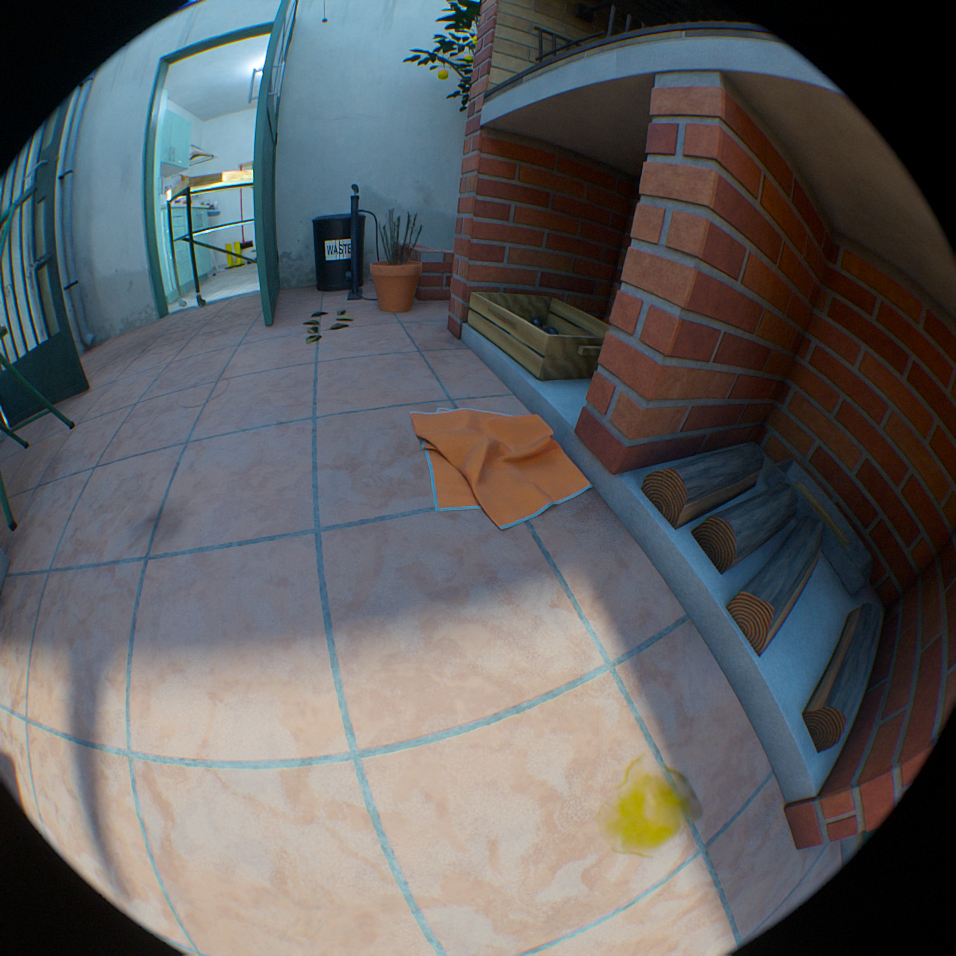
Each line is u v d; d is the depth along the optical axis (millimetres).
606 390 477
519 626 370
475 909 121
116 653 241
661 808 191
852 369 343
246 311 1312
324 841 167
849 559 318
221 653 294
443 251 1313
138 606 300
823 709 157
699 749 237
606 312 1115
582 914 102
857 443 367
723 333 365
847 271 260
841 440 410
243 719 245
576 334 945
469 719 286
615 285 1030
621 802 207
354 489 511
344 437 606
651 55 115
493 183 700
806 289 346
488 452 554
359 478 529
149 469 490
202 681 262
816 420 474
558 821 200
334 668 311
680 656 335
